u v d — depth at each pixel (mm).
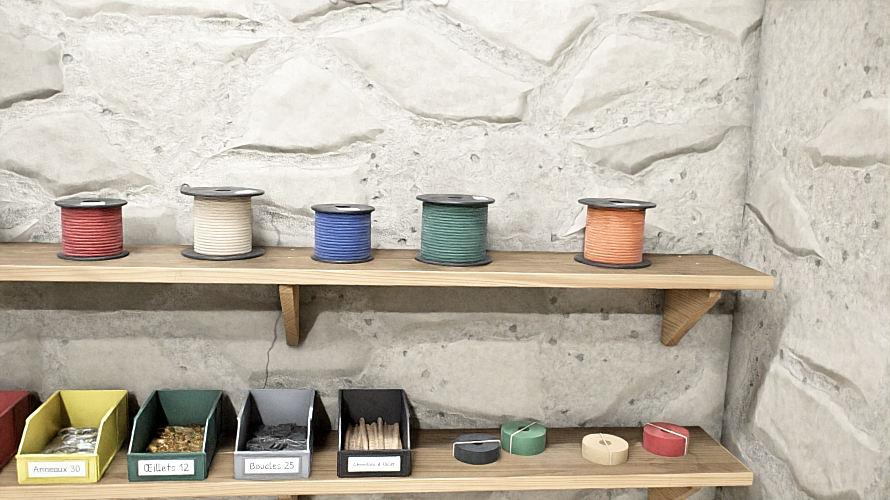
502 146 1492
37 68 1370
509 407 1581
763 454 1482
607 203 1392
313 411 1501
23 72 1369
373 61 1437
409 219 1494
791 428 1392
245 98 1421
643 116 1516
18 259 1254
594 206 1403
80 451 1341
